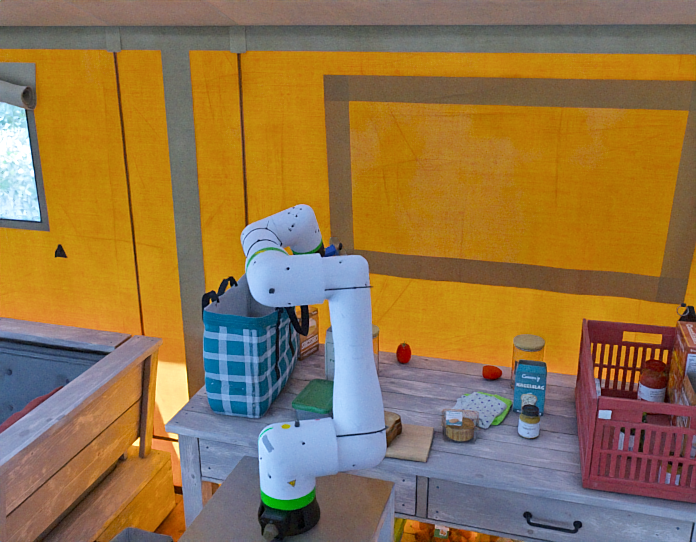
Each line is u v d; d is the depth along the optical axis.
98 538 2.731
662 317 2.516
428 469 2.097
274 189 2.797
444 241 2.647
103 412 2.776
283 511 1.800
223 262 2.959
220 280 2.988
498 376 2.568
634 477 2.029
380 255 2.739
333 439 1.793
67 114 2.965
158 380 3.241
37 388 3.044
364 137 2.617
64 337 3.040
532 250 2.566
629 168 2.389
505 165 2.502
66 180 3.064
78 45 2.852
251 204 2.845
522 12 2.223
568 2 2.109
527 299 2.635
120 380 2.842
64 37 2.860
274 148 2.746
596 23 2.287
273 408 2.420
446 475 2.084
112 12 2.610
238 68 2.691
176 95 2.794
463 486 2.102
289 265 1.808
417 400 2.459
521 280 2.610
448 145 2.539
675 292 2.461
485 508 2.103
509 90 2.425
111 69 2.845
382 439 1.832
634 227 2.444
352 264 1.840
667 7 2.076
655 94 2.300
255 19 2.546
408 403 2.441
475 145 2.512
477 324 2.718
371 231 2.721
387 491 1.983
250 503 1.941
